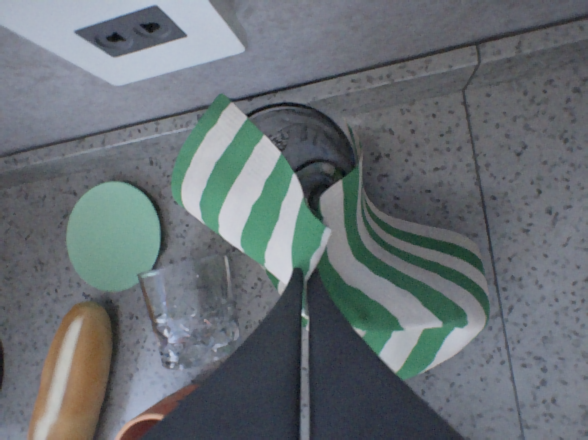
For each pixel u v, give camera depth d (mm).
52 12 132
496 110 332
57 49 154
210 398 76
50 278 445
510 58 280
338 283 159
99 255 424
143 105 322
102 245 423
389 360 301
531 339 318
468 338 286
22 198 459
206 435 67
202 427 69
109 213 423
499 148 330
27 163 384
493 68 295
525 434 317
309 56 276
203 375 391
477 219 332
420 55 298
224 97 202
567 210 315
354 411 72
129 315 416
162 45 161
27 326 450
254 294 381
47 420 377
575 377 309
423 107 347
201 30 154
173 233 406
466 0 232
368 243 206
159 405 327
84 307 389
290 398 77
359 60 293
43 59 234
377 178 355
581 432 307
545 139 321
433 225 341
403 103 349
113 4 132
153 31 152
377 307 169
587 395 307
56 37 146
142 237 411
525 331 320
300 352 95
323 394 77
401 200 349
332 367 85
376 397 76
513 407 320
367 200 279
